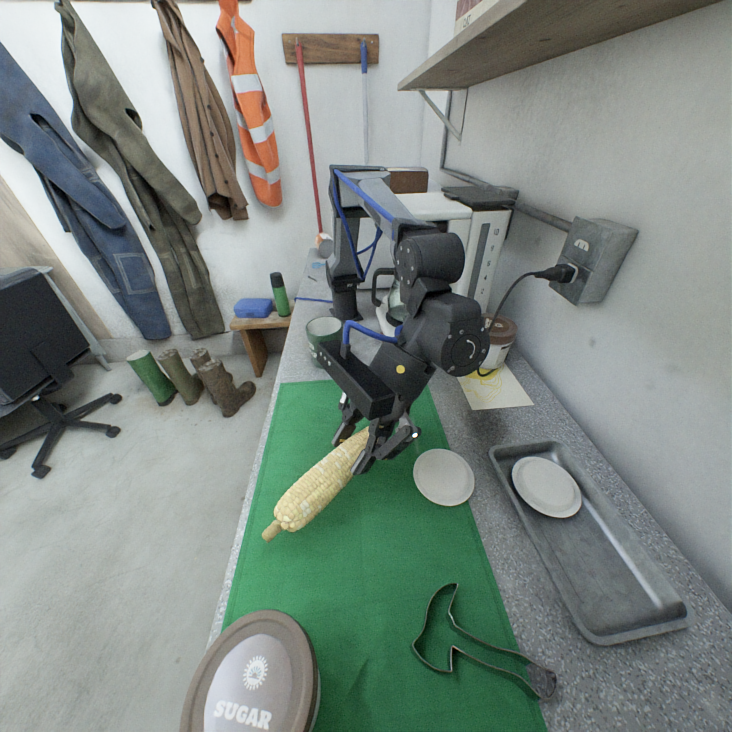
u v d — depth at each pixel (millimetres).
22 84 1184
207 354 1648
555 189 580
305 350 715
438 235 304
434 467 436
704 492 361
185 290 1802
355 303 805
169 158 1463
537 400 574
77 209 1481
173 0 1073
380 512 408
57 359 1322
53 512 1303
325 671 289
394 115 1442
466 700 273
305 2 1193
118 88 1200
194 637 974
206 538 1211
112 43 1211
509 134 725
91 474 1446
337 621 318
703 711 267
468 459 474
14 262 1682
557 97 559
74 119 1204
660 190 388
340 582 346
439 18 1146
